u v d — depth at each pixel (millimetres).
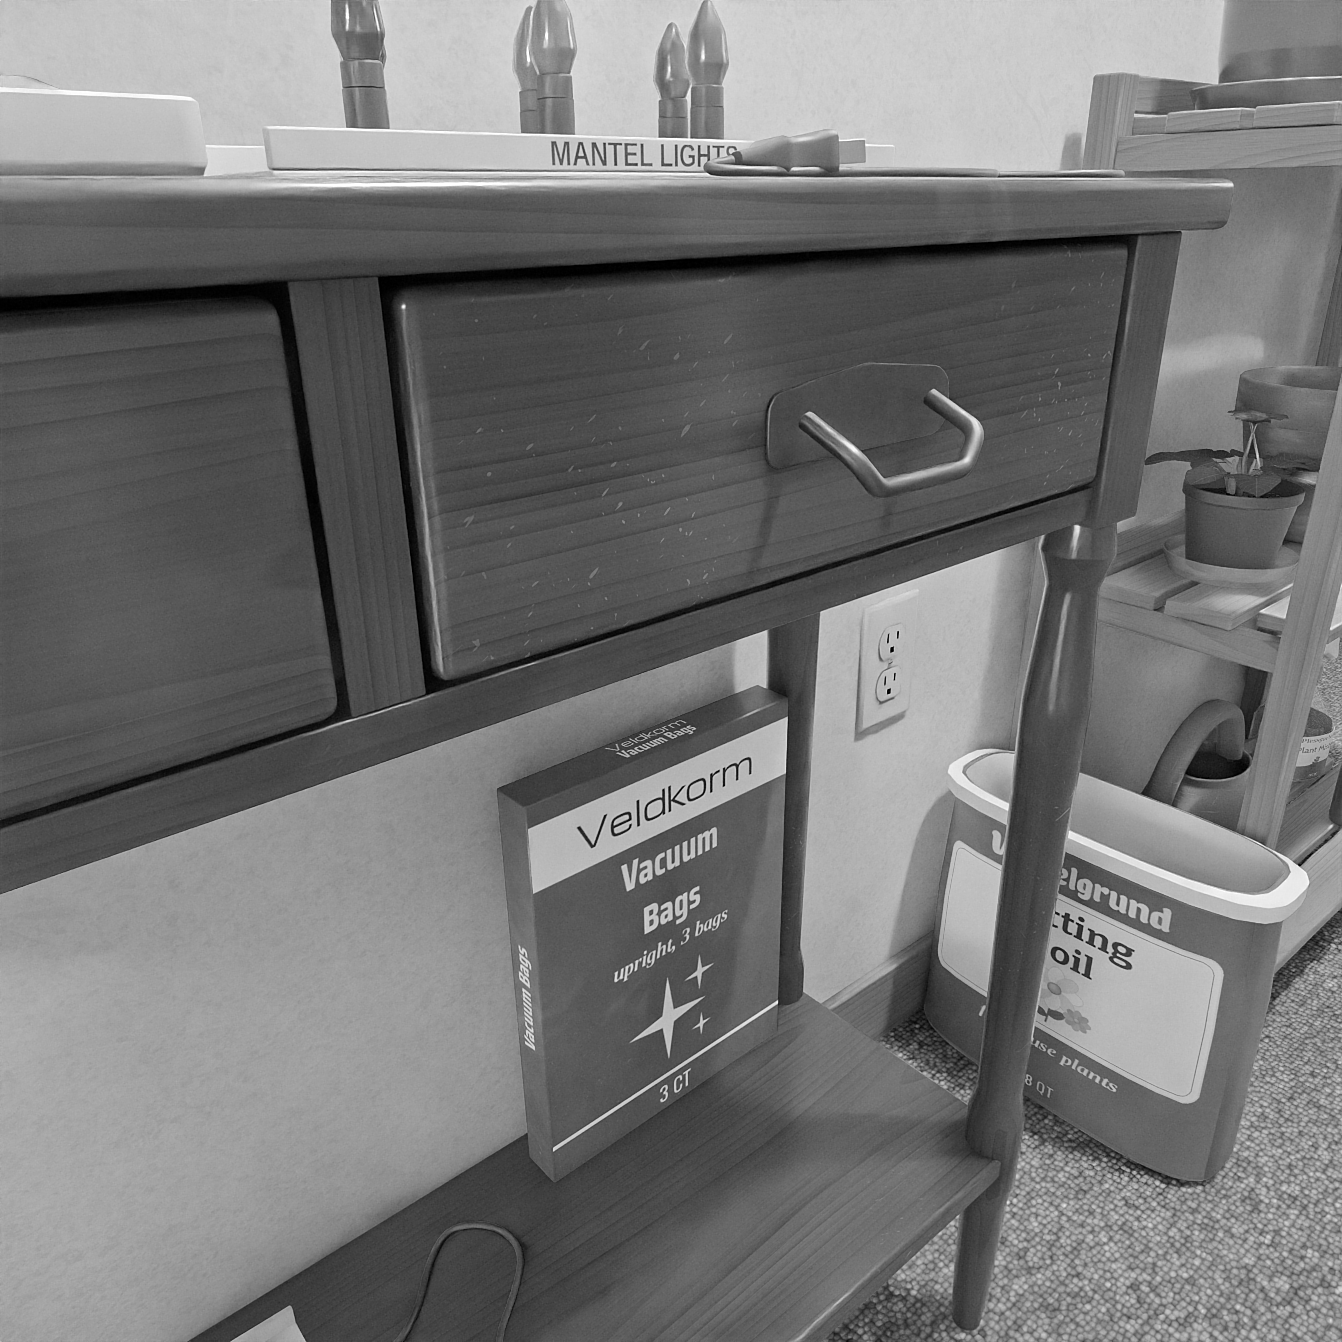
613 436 332
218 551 265
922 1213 696
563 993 670
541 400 312
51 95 236
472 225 265
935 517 454
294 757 299
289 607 281
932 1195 708
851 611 876
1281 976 1180
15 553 236
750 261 357
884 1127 761
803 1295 645
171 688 267
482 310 291
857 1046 834
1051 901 654
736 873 752
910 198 363
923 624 949
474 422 300
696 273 336
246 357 255
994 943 684
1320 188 1197
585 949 672
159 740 269
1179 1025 879
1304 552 820
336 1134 692
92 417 238
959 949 1038
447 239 262
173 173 258
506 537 318
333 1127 689
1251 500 906
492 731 676
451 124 543
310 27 487
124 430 243
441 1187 720
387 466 291
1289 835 1255
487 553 315
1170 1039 888
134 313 238
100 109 243
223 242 230
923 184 366
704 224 311
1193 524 954
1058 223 421
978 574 982
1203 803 1076
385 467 291
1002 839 961
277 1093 653
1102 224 441
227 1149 641
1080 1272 859
